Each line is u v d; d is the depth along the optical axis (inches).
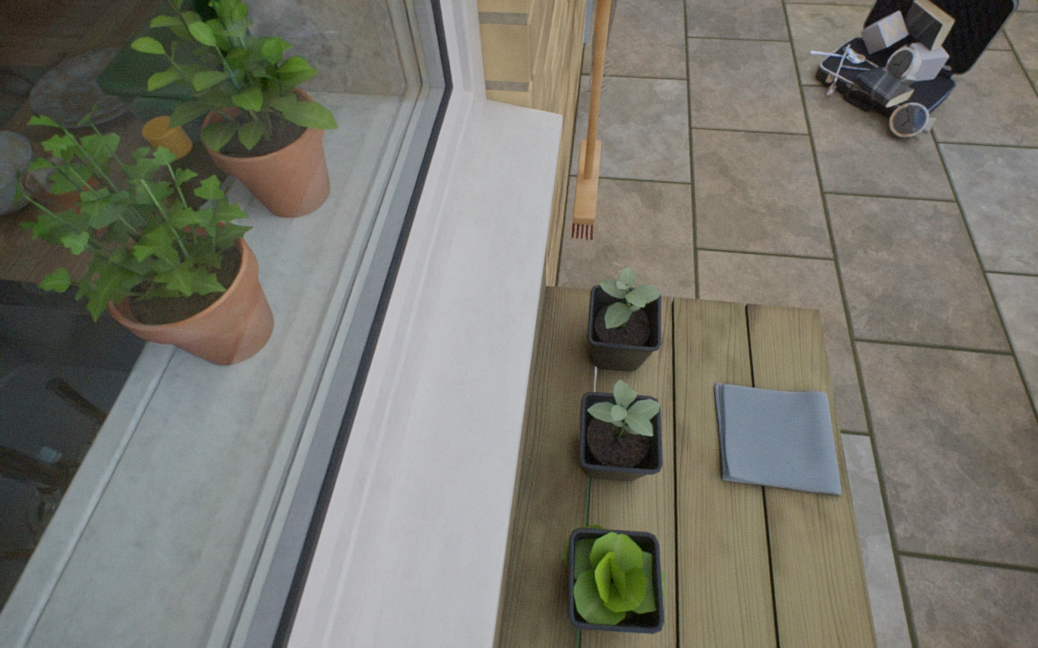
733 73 92.39
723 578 24.22
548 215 21.42
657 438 23.79
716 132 85.16
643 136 85.36
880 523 55.18
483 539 15.26
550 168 22.65
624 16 102.08
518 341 18.47
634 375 29.41
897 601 51.61
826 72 88.28
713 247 73.77
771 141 83.69
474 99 21.55
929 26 81.90
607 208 78.01
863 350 65.12
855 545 24.70
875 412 61.16
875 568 53.11
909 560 53.34
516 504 25.06
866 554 53.78
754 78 91.51
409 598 14.31
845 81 86.78
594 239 75.22
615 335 27.56
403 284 16.65
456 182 19.85
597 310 29.33
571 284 71.53
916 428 60.05
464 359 17.88
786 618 23.34
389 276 16.31
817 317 30.81
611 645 23.08
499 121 23.62
